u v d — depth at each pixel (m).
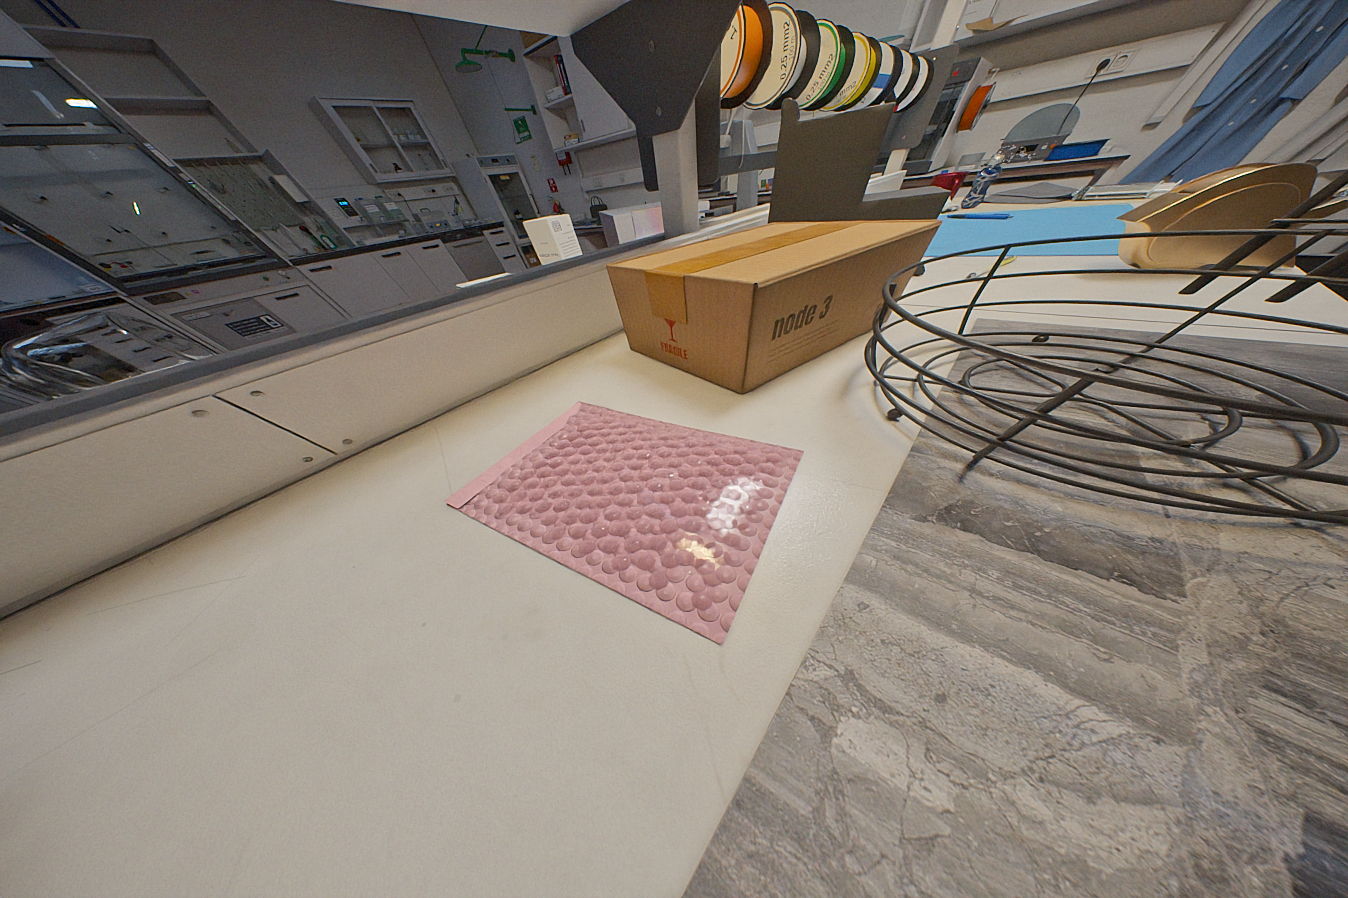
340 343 0.220
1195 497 0.114
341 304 3.401
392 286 3.630
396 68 3.337
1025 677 0.106
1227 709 0.095
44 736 0.129
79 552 0.182
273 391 0.206
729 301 0.202
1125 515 0.145
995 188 1.628
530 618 0.143
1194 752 0.090
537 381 0.329
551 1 0.272
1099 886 0.076
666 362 0.320
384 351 0.238
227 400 0.194
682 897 0.082
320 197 3.346
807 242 0.254
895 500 0.165
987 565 0.135
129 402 0.175
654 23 0.290
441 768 0.107
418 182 3.821
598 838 0.092
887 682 0.109
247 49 2.721
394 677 0.131
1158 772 0.088
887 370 0.266
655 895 0.083
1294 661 0.101
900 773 0.093
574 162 3.468
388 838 0.097
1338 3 1.200
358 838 0.097
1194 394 0.091
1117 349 0.226
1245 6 1.282
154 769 0.117
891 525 0.154
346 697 0.127
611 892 0.085
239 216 3.041
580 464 0.212
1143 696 0.099
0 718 0.137
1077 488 0.158
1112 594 0.121
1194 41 1.367
